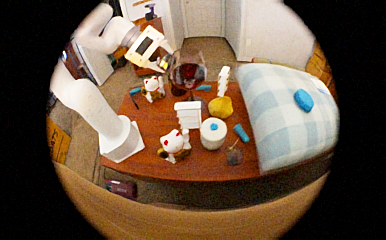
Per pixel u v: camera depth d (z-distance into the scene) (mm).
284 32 1016
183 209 456
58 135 789
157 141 385
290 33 983
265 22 1001
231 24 1650
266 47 1329
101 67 1511
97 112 219
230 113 382
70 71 1208
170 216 65
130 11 948
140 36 266
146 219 53
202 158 341
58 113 1510
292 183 613
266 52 1399
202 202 667
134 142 354
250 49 1423
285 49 1248
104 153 293
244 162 319
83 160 870
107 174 798
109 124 265
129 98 525
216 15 1880
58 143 771
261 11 878
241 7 912
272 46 1284
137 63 310
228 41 2085
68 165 804
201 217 66
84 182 79
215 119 293
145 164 340
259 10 875
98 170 811
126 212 55
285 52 1291
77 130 1119
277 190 621
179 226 50
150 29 265
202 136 281
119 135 309
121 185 677
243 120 402
